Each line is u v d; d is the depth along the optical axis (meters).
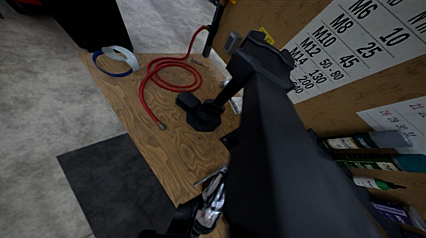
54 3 0.854
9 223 0.641
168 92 0.535
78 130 0.944
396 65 0.278
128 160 0.986
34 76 0.985
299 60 0.414
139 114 0.435
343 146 0.387
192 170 0.423
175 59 0.654
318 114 0.458
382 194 0.435
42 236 0.665
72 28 1.019
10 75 0.925
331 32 0.326
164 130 0.447
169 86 0.554
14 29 1.084
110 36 1.211
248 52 0.129
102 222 0.775
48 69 1.051
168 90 0.541
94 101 1.087
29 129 0.834
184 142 0.458
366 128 0.375
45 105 0.930
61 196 0.757
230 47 0.553
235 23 0.519
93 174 0.861
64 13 0.920
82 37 1.108
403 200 0.398
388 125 0.336
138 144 0.389
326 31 0.332
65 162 0.830
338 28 0.314
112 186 0.874
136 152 1.036
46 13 1.286
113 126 1.059
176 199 0.363
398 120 0.318
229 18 0.528
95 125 1.006
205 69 0.733
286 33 0.403
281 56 0.152
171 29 2.153
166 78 0.568
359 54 0.310
